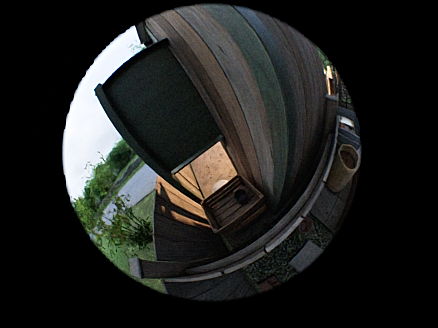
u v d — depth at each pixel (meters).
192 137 0.620
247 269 0.426
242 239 0.757
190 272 0.199
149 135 0.502
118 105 0.340
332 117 0.245
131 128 0.435
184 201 0.864
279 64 0.107
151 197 2.270
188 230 0.552
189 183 1.450
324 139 0.385
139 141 0.467
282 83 0.129
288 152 0.236
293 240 0.444
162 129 0.523
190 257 0.325
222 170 1.773
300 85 0.162
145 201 2.262
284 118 0.178
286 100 0.150
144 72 0.330
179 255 0.291
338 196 0.331
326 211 0.374
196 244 0.473
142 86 0.366
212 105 0.524
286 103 0.153
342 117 0.442
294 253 0.316
